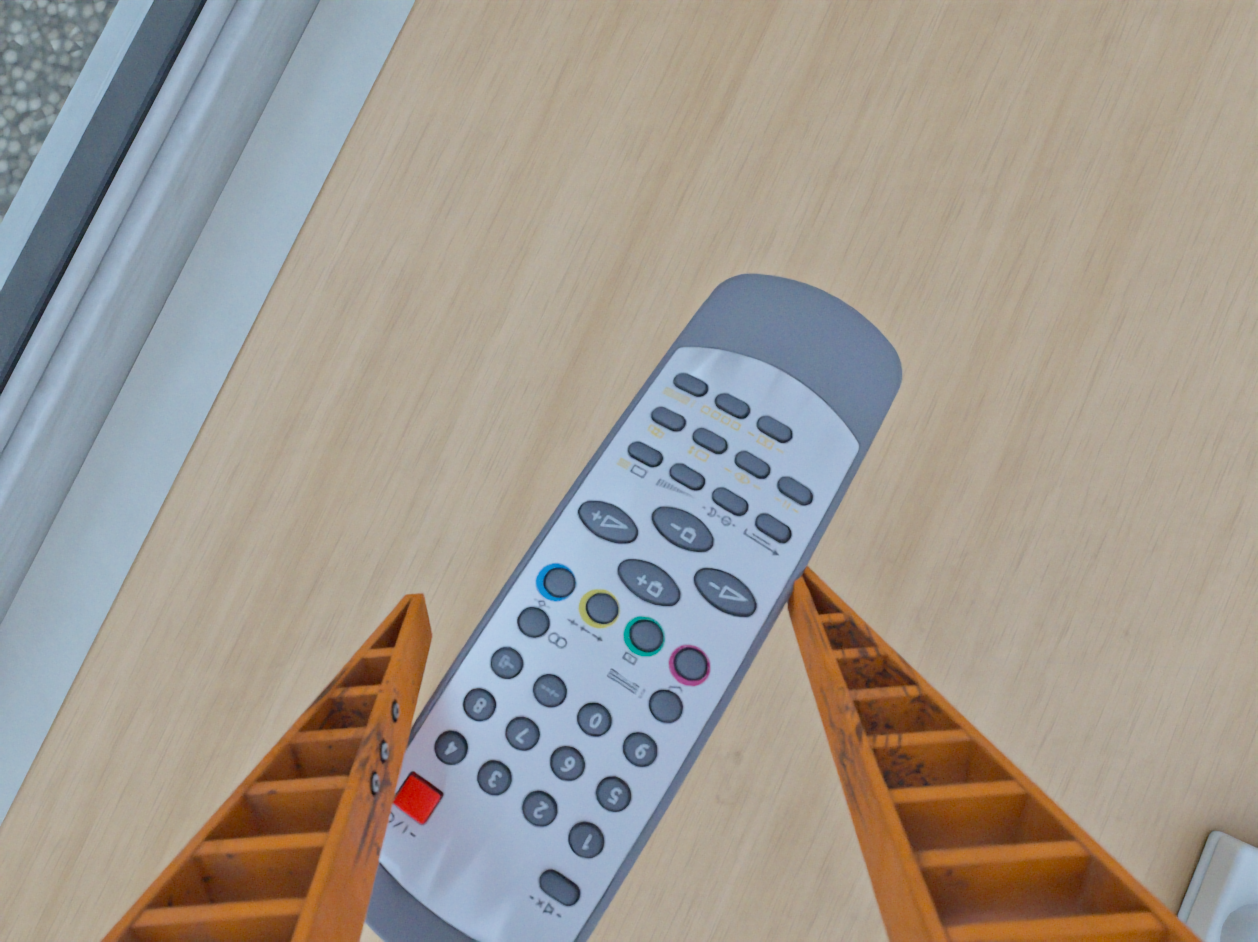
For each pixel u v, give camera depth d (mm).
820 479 203
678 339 216
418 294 384
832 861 354
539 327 381
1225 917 326
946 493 367
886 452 369
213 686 371
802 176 383
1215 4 383
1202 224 373
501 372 380
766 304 216
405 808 180
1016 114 381
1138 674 357
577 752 183
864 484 369
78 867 366
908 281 376
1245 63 380
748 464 202
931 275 376
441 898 176
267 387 383
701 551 197
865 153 383
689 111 388
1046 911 132
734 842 357
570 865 178
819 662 175
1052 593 361
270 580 375
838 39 388
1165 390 367
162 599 376
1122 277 373
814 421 207
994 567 363
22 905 366
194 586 376
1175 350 369
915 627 362
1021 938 116
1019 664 359
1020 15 386
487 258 385
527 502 374
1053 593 361
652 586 193
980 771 149
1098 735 355
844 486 204
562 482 374
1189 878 348
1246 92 378
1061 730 356
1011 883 129
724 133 386
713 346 214
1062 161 379
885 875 136
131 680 373
